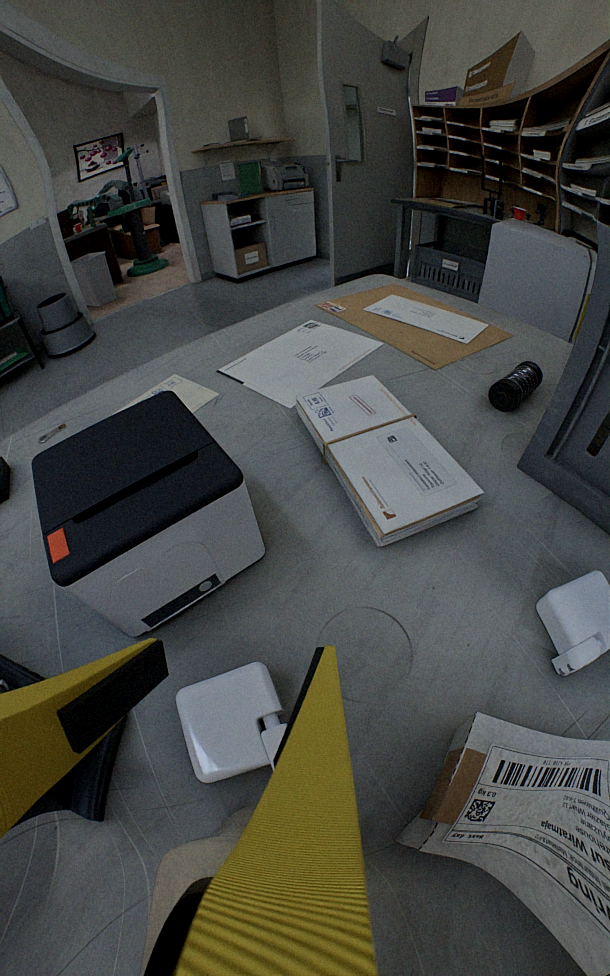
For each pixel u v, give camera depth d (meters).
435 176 2.015
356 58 1.217
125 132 3.474
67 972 0.120
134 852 0.147
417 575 0.294
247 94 2.020
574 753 0.141
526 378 0.418
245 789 0.196
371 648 0.257
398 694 0.233
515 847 0.107
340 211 2.093
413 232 2.561
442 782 0.162
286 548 0.320
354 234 2.284
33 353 2.192
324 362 0.525
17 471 0.415
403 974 0.112
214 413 0.460
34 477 0.242
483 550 0.305
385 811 0.180
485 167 1.525
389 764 0.202
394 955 0.114
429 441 0.361
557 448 0.315
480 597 0.276
